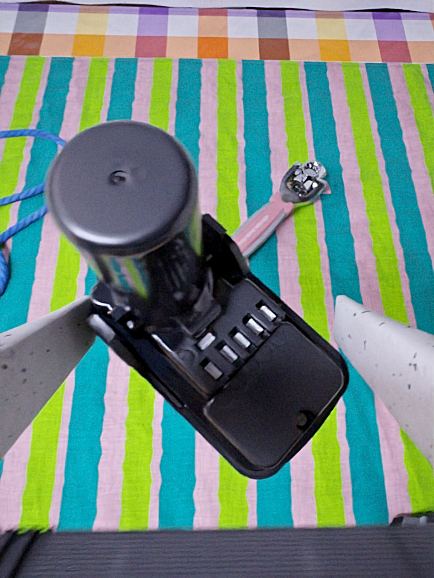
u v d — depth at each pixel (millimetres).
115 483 361
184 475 366
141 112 519
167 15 588
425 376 79
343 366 131
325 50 571
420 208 478
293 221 466
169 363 128
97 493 358
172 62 553
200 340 130
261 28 584
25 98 522
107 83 535
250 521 354
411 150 509
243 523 353
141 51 560
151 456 371
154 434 378
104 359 402
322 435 382
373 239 460
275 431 118
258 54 565
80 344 123
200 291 109
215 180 483
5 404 79
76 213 61
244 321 132
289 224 464
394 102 538
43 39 563
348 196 481
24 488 358
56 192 62
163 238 62
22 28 569
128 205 62
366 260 450
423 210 477
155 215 61
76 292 427
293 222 465
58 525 348
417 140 515
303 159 499
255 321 129
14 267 435
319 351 125
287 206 439
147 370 127
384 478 369
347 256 452
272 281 438
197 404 125
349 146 508
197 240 78
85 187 62
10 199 457
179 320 111
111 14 585
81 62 548
